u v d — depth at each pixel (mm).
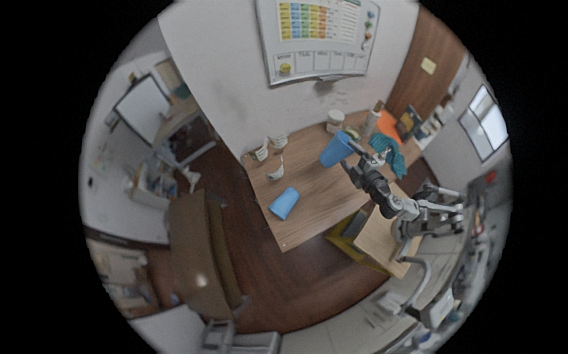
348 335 430
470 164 524
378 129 575
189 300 533
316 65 304
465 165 632
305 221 419
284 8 91
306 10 104
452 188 982
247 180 1452
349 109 606
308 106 482
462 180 740
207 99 256
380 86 496
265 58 227
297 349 417
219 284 657
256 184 475
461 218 121
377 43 226
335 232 1066
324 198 446
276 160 511
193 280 634
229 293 828
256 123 441
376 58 308
